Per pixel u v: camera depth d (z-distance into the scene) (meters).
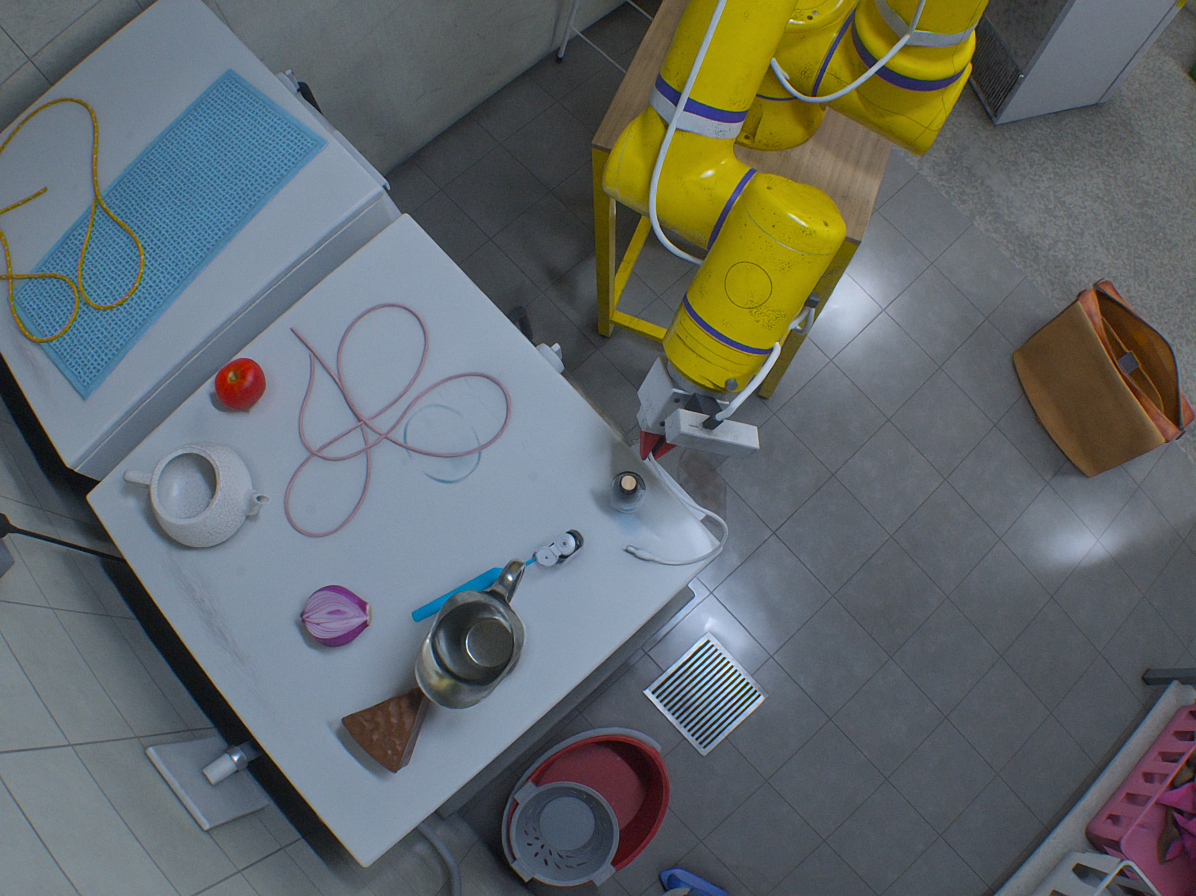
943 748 1.939
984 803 1.906
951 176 2.275
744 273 0.776
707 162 0.877
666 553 1.051
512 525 1.059
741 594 2.027
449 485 1.071
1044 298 2.193
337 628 0.981
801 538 2.056
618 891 1.875
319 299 1.127
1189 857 1.652
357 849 0.972
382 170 2.248
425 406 1.093
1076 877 1.705
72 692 0.888
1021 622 2.003
